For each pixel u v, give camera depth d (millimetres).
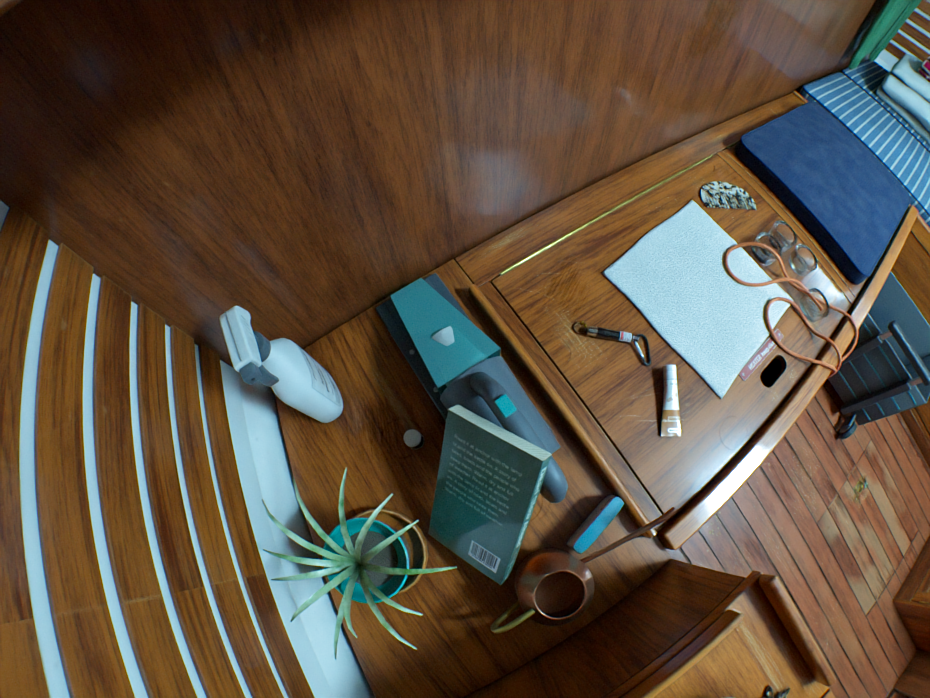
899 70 767
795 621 251
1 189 168
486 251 693
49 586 138
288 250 458
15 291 181
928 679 544
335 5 248
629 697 255
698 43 516
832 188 680
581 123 568
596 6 372
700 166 762
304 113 324
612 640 383
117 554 211
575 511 531
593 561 502
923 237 718
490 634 470
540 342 627
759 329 609
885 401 832
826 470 986
